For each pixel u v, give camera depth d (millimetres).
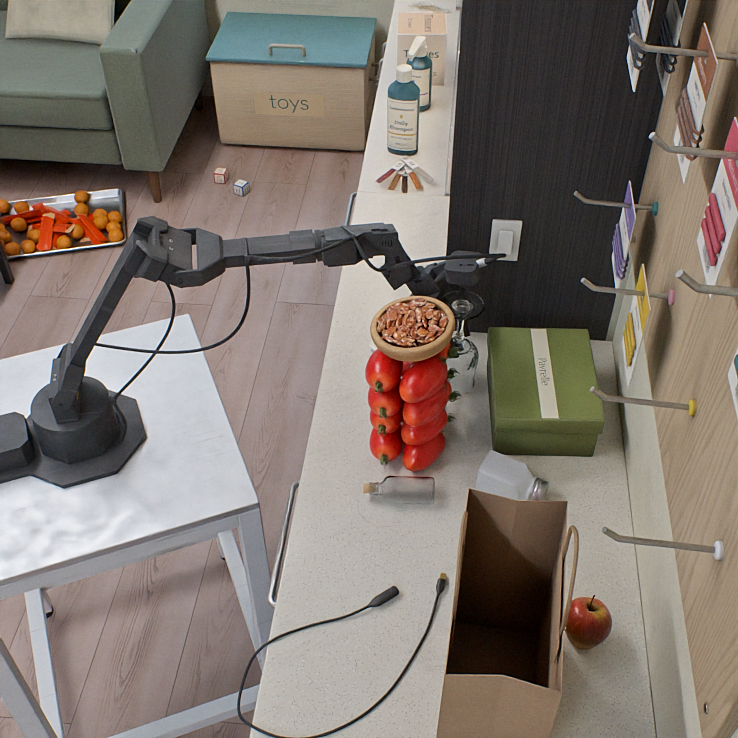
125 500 1467
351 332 1605
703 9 1067
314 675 1165
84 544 1409
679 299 1084
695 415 982
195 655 2122
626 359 1192
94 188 3422
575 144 1330
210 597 2227
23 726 1650
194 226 3257
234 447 1542
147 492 1478
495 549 1079
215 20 3668
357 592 1248
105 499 1468
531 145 1338
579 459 1406
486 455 1413
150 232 1321
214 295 2999
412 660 1176
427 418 1300
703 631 901
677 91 1168
